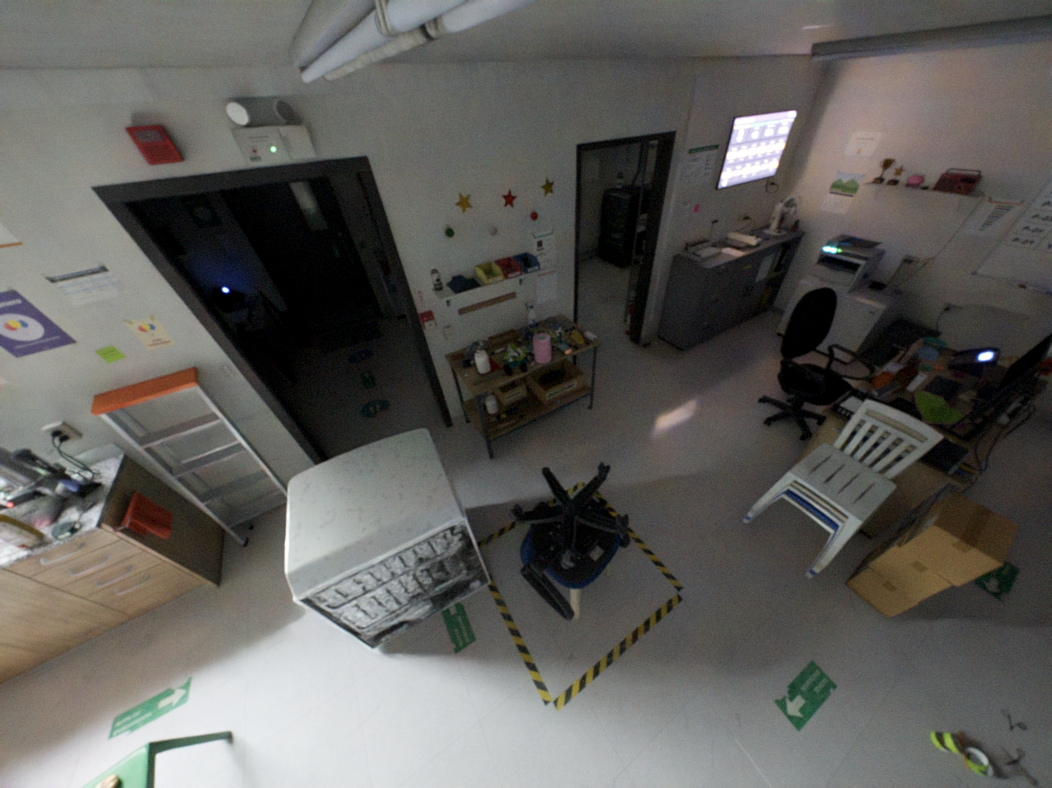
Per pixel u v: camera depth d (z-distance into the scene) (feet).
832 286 11.735
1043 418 10.077
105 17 2.121
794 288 14.301
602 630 6.630
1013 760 5.169
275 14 2.260
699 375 12.254
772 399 10.646
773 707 5.720
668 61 8.077
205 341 6.433
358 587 5.160
